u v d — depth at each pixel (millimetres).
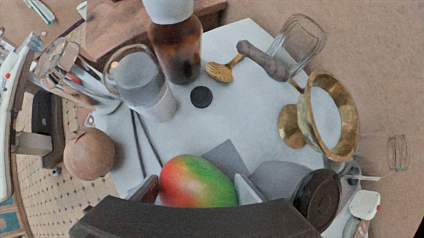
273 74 110
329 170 53
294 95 165
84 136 125
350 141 67
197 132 170
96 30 296
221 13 330
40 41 976
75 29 1869
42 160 930
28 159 1071
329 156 65
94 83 132
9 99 502
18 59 655
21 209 759
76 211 810
